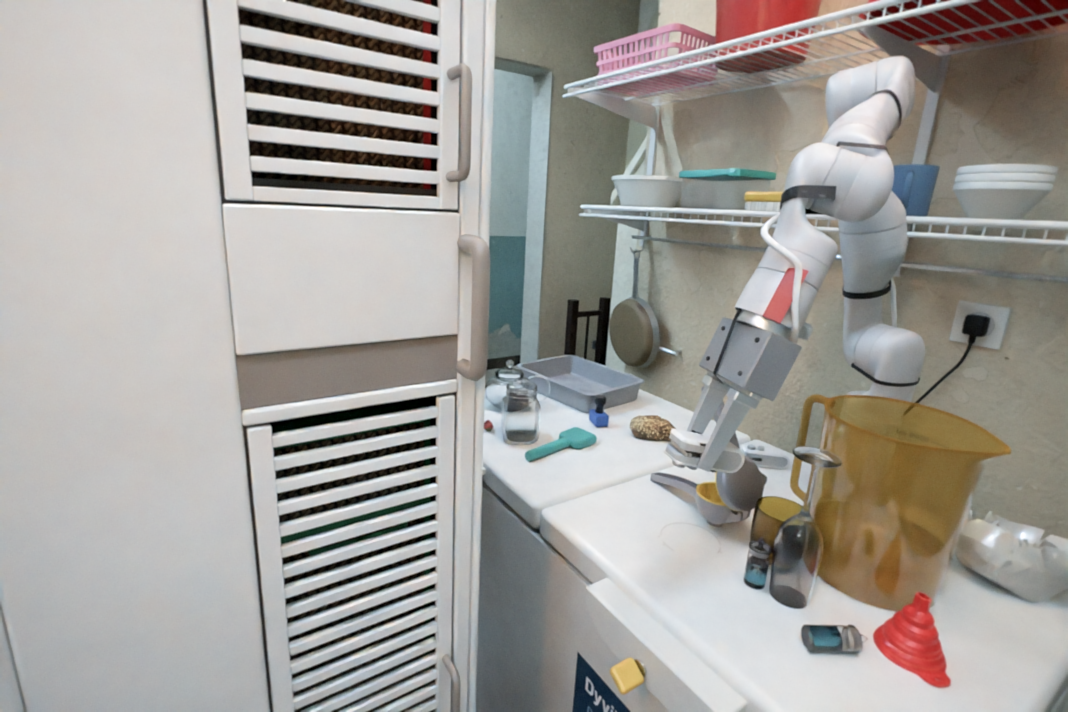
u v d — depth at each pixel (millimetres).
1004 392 1032
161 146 379
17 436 373
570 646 894
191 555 456
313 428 493
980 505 1082
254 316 439
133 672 453
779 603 725
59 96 344
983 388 1059
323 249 456
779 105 1350
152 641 455
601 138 3095
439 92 483
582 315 2476
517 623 1046
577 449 1162
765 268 594
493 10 489
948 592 764
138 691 459
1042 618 722
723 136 1495
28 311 361
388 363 518
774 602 727
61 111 347
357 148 454
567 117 2934
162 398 417
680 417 1377
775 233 600
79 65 346
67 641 420
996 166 819
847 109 769
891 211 803
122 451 410
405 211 489
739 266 1494
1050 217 954
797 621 694
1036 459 1002
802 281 564
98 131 359
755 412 1497
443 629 633
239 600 488
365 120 452
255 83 451
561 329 3270
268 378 460
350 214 462
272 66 406
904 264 1115
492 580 1122
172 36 368
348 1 430
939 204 1090
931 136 1086
